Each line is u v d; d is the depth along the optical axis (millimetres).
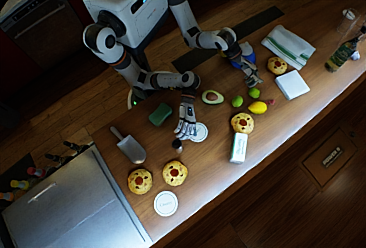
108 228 775
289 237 503
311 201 530
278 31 1064
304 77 985
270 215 523
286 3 2251
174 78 824
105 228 775
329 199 530
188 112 795
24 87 1920
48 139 1754
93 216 790
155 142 891
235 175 838
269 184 549
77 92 1905
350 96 632
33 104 1879
